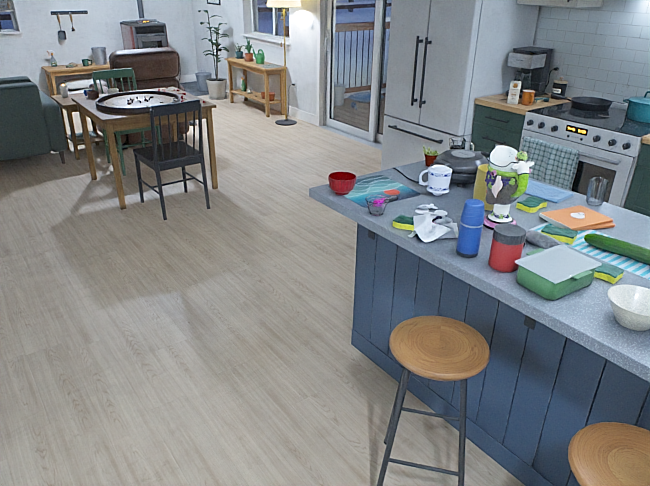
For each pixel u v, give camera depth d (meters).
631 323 1.375
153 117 3.815
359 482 2.059
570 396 1.784
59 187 4.774
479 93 3.985
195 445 2.210
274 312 3.073
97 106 4.259
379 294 2.507
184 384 2.533
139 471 2.092
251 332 2.901
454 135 4.092
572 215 1.978
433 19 3.941
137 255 3.662
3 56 7.575
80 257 3.628
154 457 2.153
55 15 7.754
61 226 4.057
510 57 3.912
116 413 2.363
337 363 2.681
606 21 3.682
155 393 2.477
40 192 4.663
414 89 4.211
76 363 2.658
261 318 3.019
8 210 4.311
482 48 3.821
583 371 1.718
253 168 5.289
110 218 4.197
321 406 2.415
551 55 3.933
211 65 8.790
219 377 2.579
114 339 2.833
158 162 4.005
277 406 2.412
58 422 2.312
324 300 3.191
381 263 2.434
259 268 3.523
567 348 1.745
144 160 4.173
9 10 7.430
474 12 3.648
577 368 1.734
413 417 2.362
